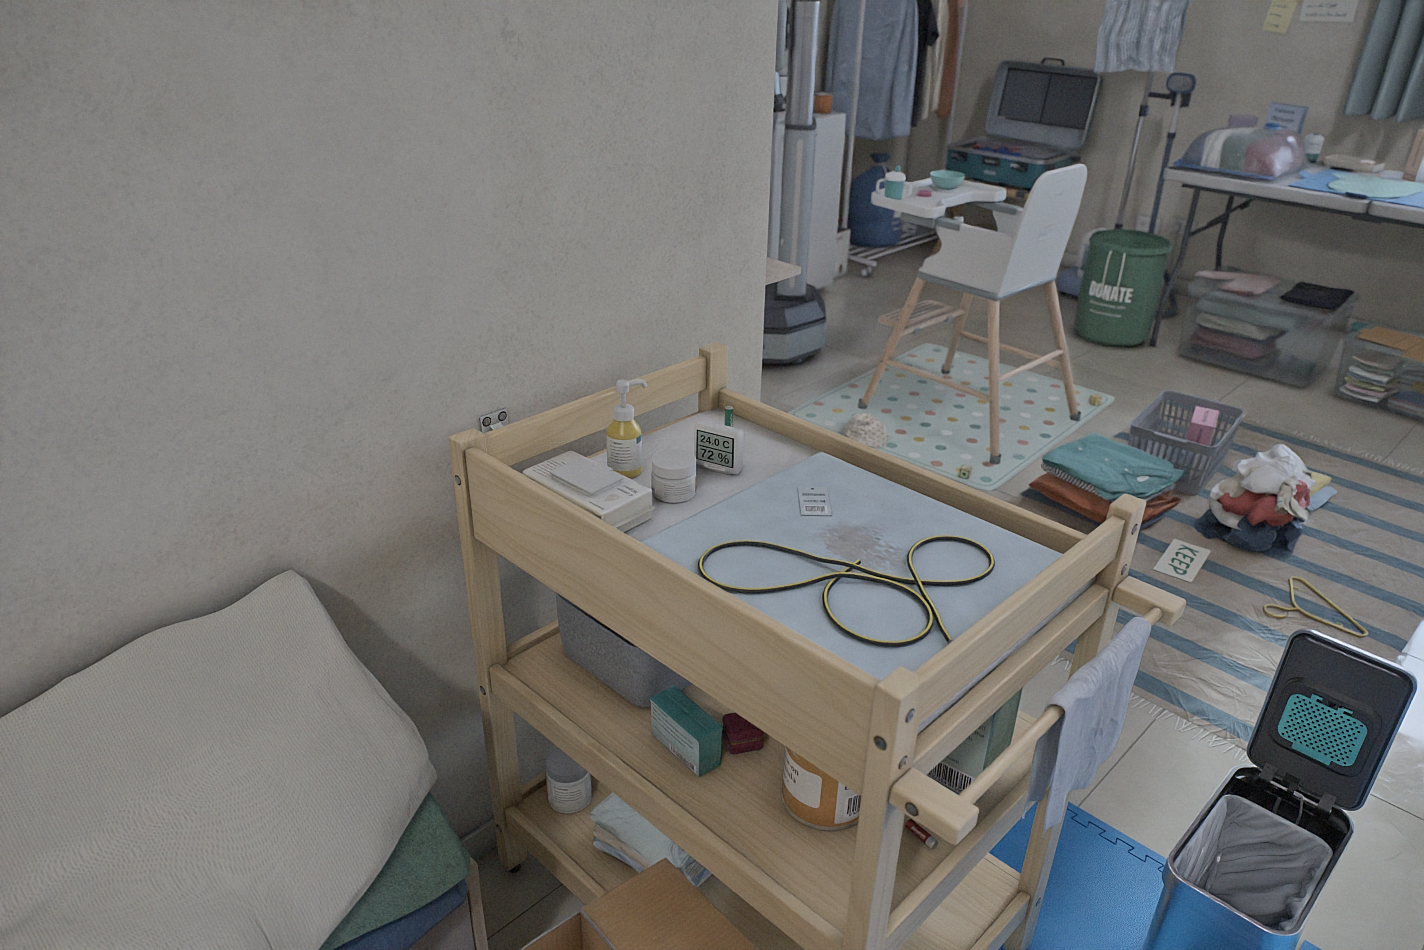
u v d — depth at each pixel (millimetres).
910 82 4802
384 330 1430
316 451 1421
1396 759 2248
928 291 5072
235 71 1174
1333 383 4117
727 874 1365
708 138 1747
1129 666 1304
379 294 1405
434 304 1474
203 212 1203
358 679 1372
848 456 1687
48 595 1231
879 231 5301
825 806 1385
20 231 1079
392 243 1392
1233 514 3001
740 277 1934
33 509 1184
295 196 1274
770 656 1139
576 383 1728
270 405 1348
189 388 1264
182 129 1156
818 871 1346
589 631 1627
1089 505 3031
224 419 1310
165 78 1125
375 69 1290
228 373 1293
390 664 1653
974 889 1722
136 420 1232
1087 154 5213
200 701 1294
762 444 1746
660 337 1835
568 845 1790
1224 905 1474
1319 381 4134
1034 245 3328
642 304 1774
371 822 1240
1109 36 4530
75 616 1263
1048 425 3723
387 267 1399
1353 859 2003
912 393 3958
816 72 5146
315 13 1214
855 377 4095
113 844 1166
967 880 1738
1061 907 1882
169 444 1271
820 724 1116
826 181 4696
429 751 1787
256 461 1362
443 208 1429
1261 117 4601
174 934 1106
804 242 4018
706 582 1199
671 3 1588
